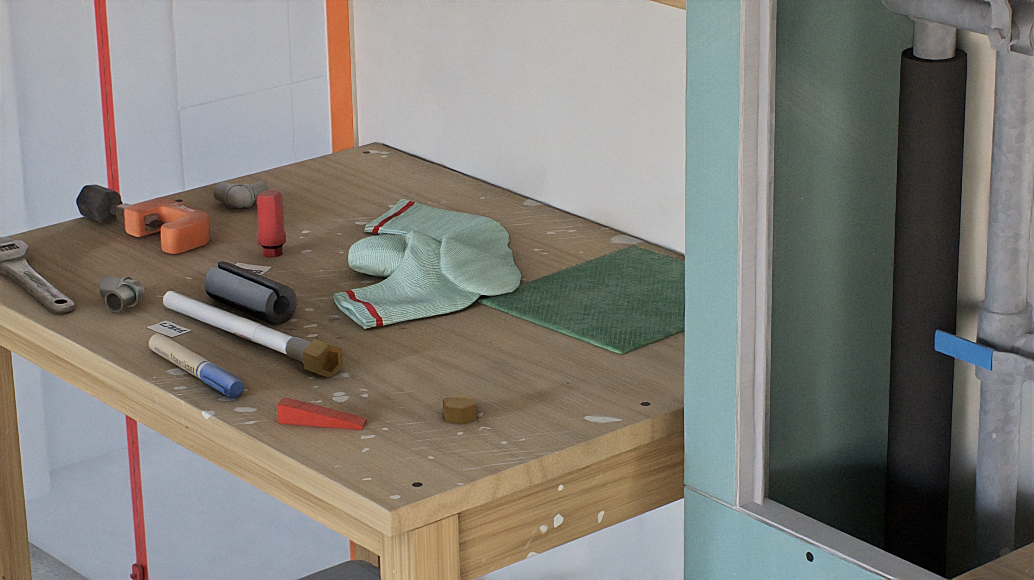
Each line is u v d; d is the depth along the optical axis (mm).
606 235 2572
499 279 2426
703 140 2043
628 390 2212
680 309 2376
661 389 2213
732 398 2090
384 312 2362
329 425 2151
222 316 2343
